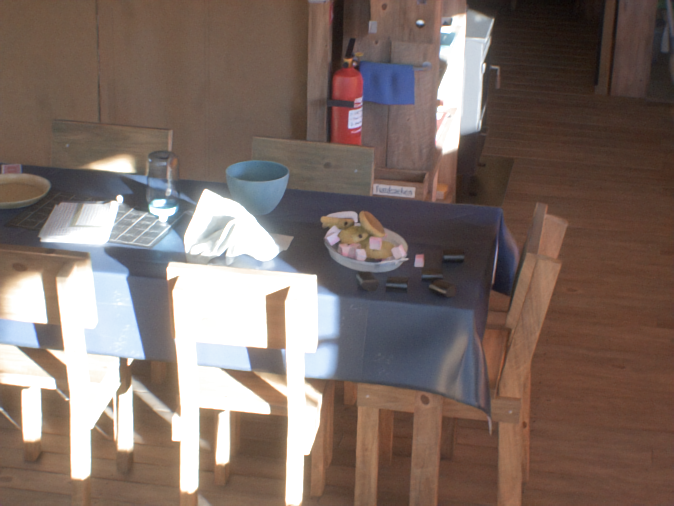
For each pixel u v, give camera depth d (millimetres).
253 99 6056
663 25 9188
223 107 6089
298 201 5084
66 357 4533
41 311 4547
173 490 5045
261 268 4627
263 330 4439
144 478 5103
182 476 4614
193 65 6037
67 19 6064
